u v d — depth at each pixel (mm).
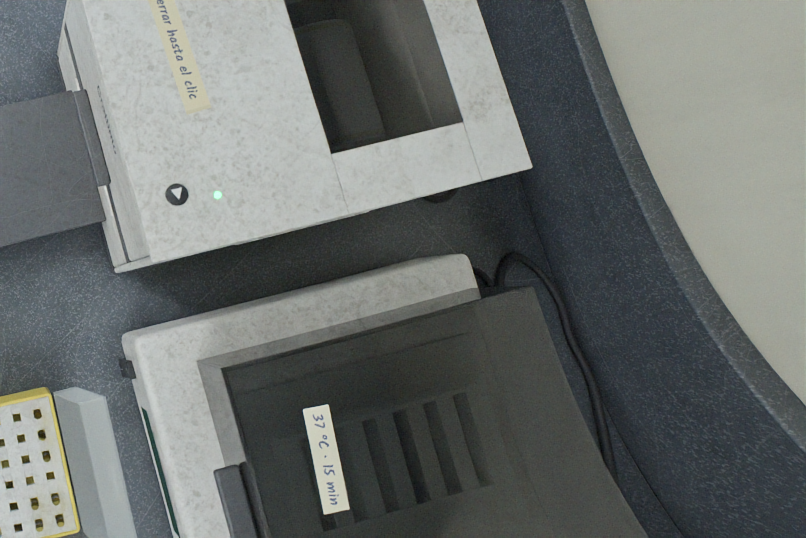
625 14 558
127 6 476
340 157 467
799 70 496
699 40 525
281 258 651
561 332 648
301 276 649
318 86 556
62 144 603
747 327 552
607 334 618
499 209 660
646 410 611
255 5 477
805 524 565
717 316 552
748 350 549
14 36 669
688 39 530
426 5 480
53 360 636
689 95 535
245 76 472
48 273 645
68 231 649
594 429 639
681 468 608
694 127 537
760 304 541
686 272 555
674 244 557
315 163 466
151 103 469
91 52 487
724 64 518
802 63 495
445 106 533
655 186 562
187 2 477
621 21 561
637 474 636
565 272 640
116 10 475
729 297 552
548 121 616
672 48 537
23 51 667
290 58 474
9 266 645
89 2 475
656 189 562
